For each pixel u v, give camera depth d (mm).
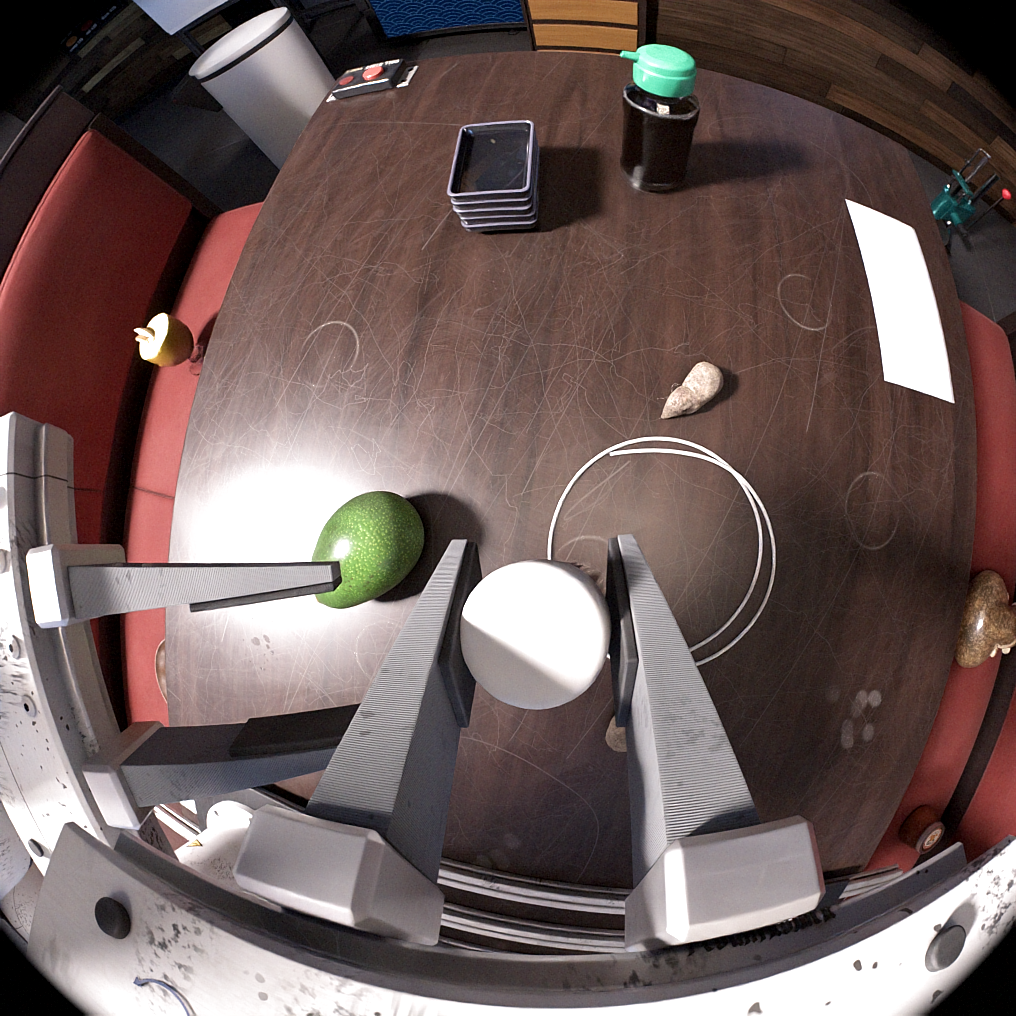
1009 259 775
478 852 331
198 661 382
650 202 328
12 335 366
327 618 358
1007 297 798
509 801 329
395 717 57
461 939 329
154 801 65
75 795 56
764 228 310
